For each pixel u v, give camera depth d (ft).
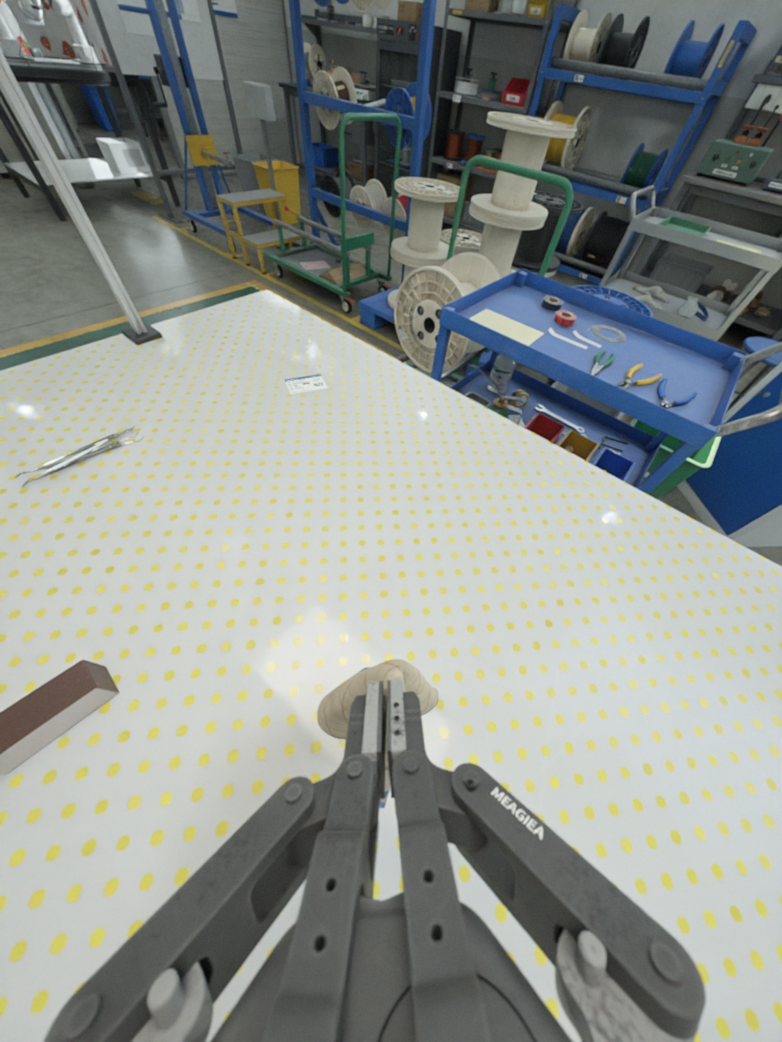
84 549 1.470
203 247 9.684
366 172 12.746
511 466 2.033
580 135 9.456
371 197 8.124
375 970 0.215
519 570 1.617
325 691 1.240
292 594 1.441
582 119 9.143
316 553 1.566
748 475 4.633
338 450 1.972
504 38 9.775
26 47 9.348
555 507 1.874
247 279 8.743
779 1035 0.878
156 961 0.223
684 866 1.053
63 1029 0.198
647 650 1.447
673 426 2.253
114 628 1.296
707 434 2.159
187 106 8.487
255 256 9.662
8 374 2.084
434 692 1.080
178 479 1.739
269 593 1.434
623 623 1.509
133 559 1.465
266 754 1.116
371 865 0.317
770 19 7.225
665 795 1.154
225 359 2.394
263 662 1.277
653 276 9.590
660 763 1.208
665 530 1.852
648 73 7.833
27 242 8.780
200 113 8.649
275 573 1.490
